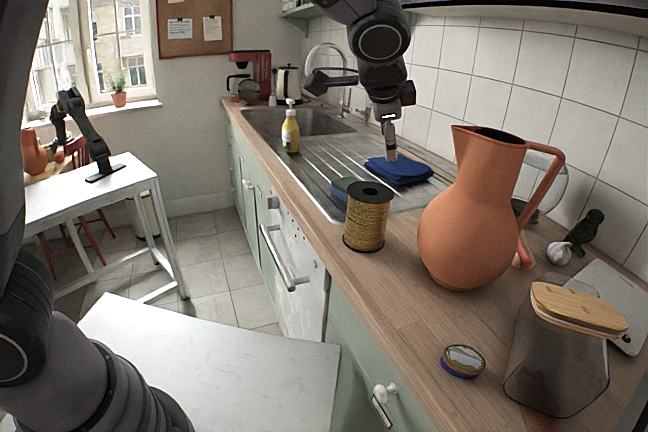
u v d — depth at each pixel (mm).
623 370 267
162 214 1210
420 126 1055
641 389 266
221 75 1861
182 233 2020
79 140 1310
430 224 401
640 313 330
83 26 1464
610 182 481
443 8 683
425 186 769
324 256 515
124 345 498
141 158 1896
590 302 230
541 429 227
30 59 127
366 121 1263
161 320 568
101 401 219
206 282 1620
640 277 429
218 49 1753
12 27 92
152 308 593
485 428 240
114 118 1684
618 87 421
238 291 1582
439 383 294
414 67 1010
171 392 432
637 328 305
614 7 256
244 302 1515
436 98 948
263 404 437
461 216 365
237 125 1274
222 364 497
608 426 208
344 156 934
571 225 587
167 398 384
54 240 1799
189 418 397
